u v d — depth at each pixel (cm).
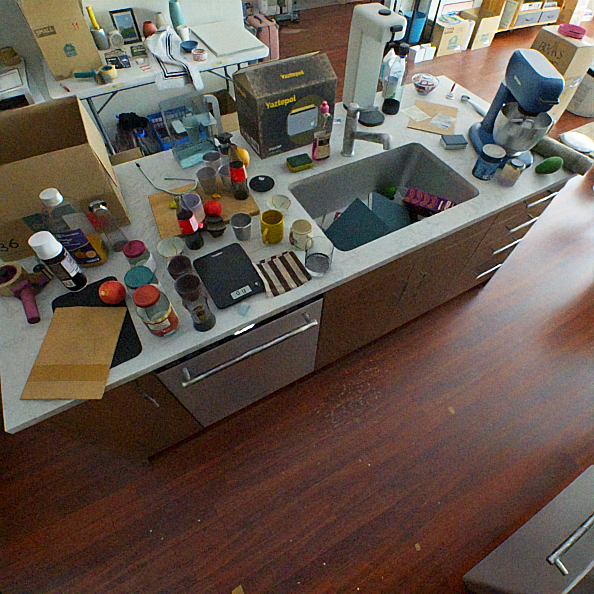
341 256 115.9
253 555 142.8
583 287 224.2
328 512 152.0
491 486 158.4
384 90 172.3
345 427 172.8
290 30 458.1
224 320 101.5
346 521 150.2
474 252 164.1
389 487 157.9
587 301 218.0
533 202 153.7
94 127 117.6
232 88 324.2
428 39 419.0
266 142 139.6
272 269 111.8
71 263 100.1
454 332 204.0
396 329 204.6
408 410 178.0
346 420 174.8
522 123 136.5
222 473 160.2
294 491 156.5
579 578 84.5
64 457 162.4
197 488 156.4
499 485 158.7
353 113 131.9
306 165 140.1
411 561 142.2
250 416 175.1
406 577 139.2
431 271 154.2
